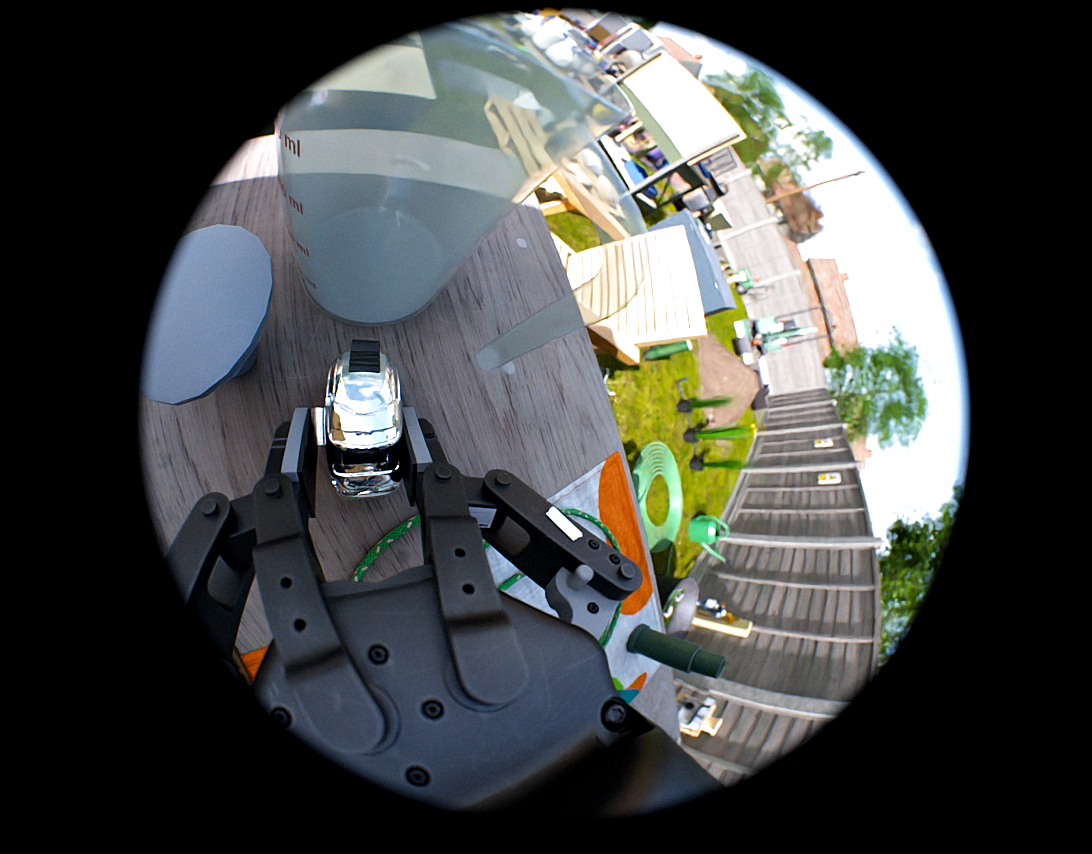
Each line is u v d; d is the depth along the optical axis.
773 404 5.833
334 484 0.076
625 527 0.251
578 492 0.217
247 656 0.051
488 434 0.174
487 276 0.185
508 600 0.054
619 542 0.243
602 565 0.070
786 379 6.154
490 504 0.083
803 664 0.829
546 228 0.232
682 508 2.156
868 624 0.721
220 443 0.073
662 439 2.020
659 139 1.590
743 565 1.992
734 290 5.502
